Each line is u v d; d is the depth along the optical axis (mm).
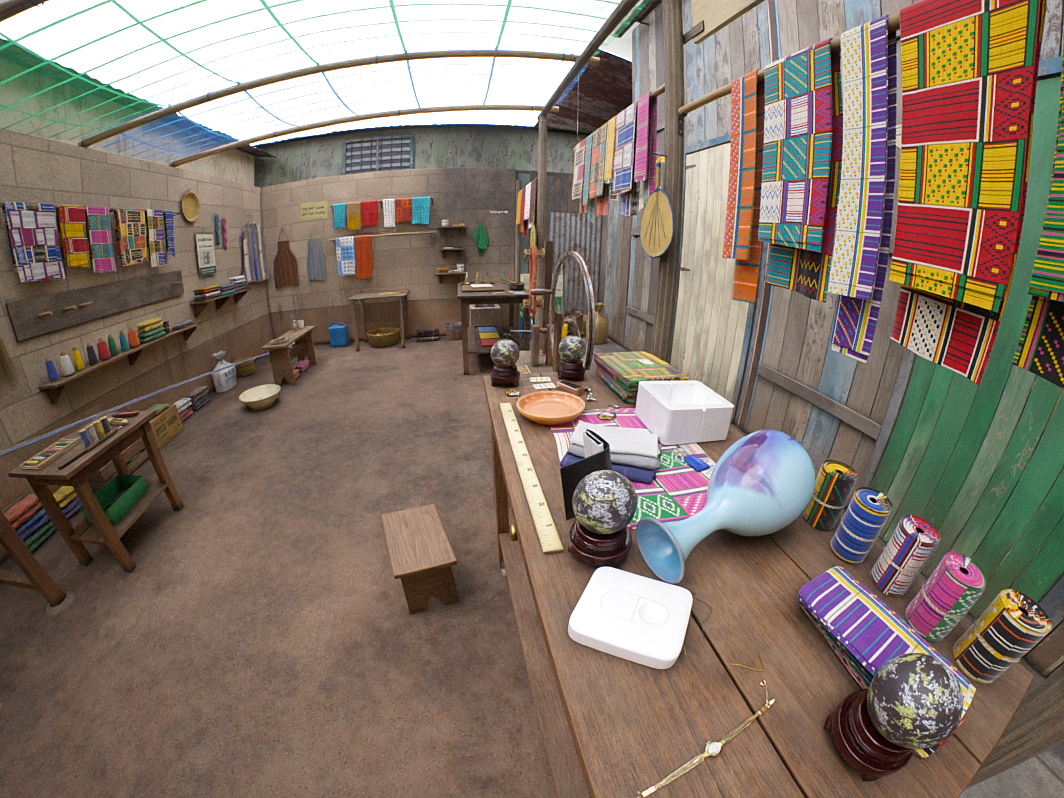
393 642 1001
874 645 246
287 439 2178
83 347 1324
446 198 4228
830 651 284
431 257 4464
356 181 3883
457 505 1719
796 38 1334
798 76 503
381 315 4583
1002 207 234
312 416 2521
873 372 1413
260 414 2495
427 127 4341
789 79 527
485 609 1172
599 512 407
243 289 3268
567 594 409
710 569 435
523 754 694
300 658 867
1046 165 490
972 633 209
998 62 179
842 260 523
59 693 427
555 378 1118
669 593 377
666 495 593
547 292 1510
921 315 408
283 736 617
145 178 1675
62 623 610
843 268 524
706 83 2236
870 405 1439
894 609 309
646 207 1167
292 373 3070
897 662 172
